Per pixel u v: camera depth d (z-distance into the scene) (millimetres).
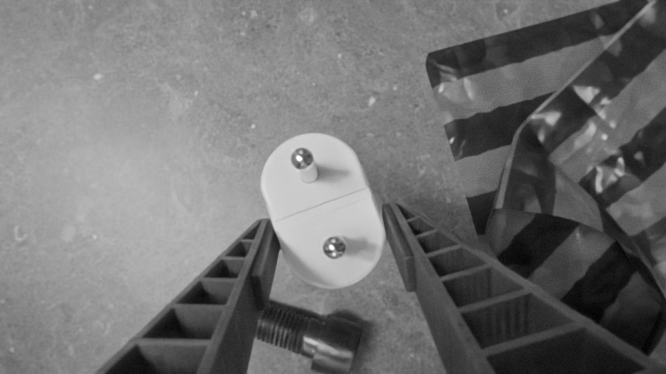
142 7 249
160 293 239
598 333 51
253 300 83
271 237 101
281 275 243
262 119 248
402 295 246
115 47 246
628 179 244
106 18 247
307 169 86
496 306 61
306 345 218
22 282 236
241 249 99
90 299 237
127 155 243
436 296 66
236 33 251
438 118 254
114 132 243
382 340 244
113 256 239
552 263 250
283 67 251
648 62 243
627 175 244
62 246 238
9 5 245
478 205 249
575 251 251
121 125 244
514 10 261
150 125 245
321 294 244
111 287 238
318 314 243
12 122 241
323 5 255
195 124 246
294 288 243
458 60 253
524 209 209
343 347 212
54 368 234
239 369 67
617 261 253
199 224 243
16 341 233
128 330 237
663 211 243
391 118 252
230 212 244
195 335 72
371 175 250
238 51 250
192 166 244
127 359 60
